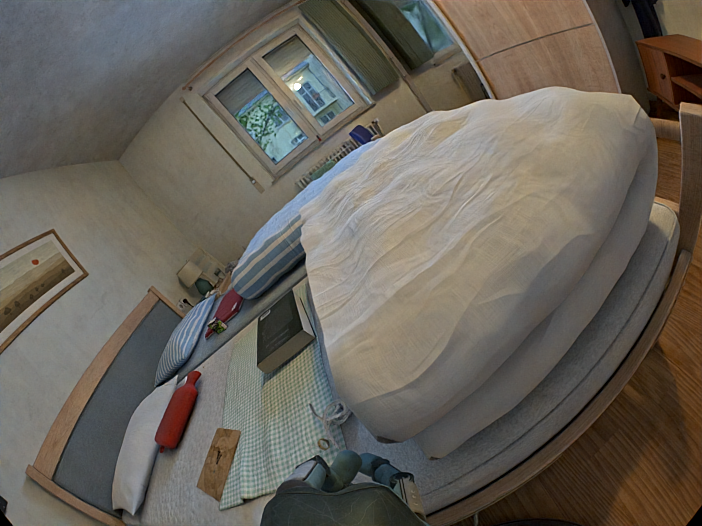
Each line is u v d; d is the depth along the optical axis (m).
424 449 0.173
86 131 1.162
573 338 0.170
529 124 0.196
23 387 0.314
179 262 2.148
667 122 0.128
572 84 0.866
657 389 0.240
